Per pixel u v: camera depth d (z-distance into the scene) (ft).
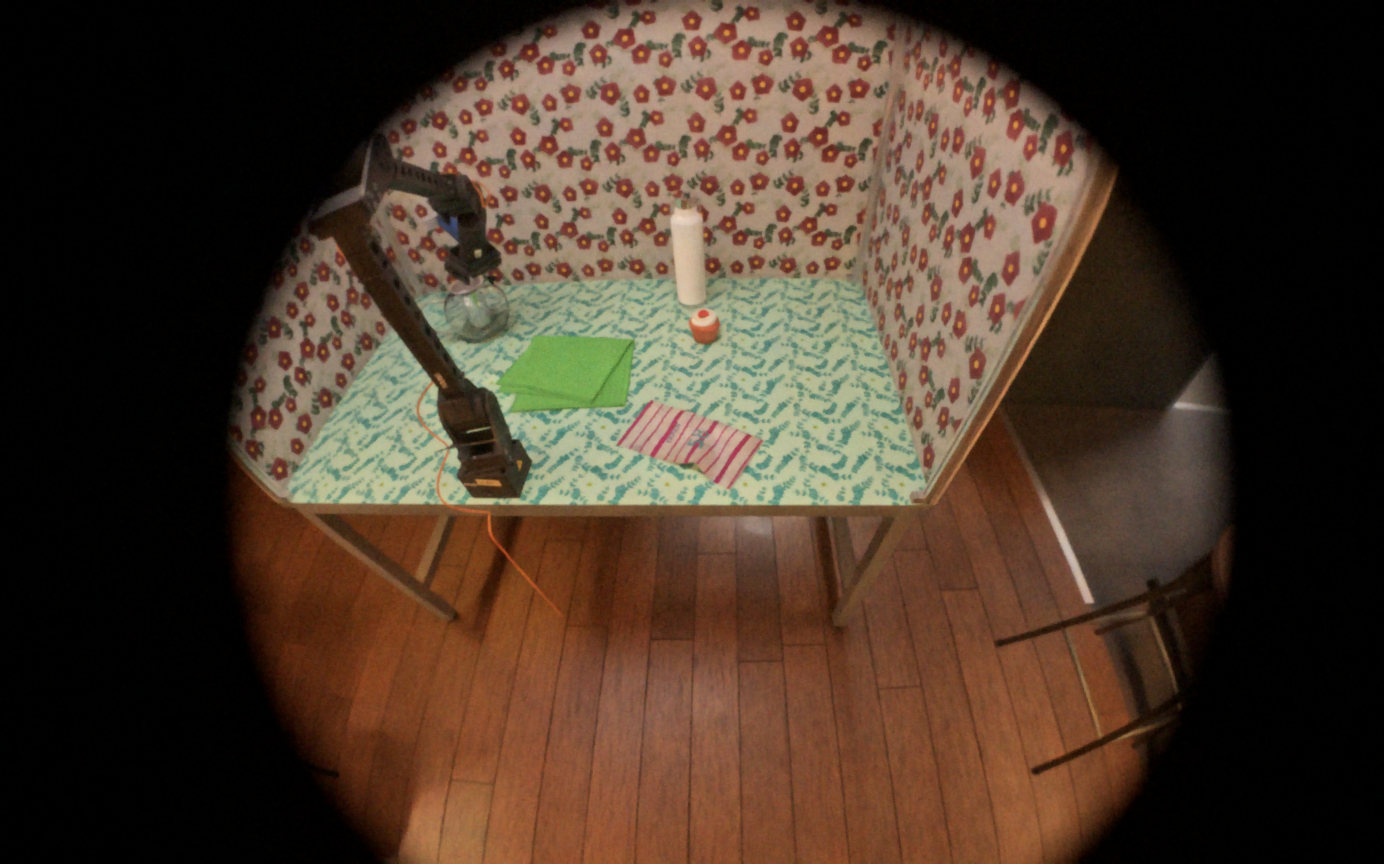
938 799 3.576
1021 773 3.650
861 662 4.307
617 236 3.720
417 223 3.506
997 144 1.698
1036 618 4.513
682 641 4.446
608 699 4.121
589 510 2.703
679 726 3.985
